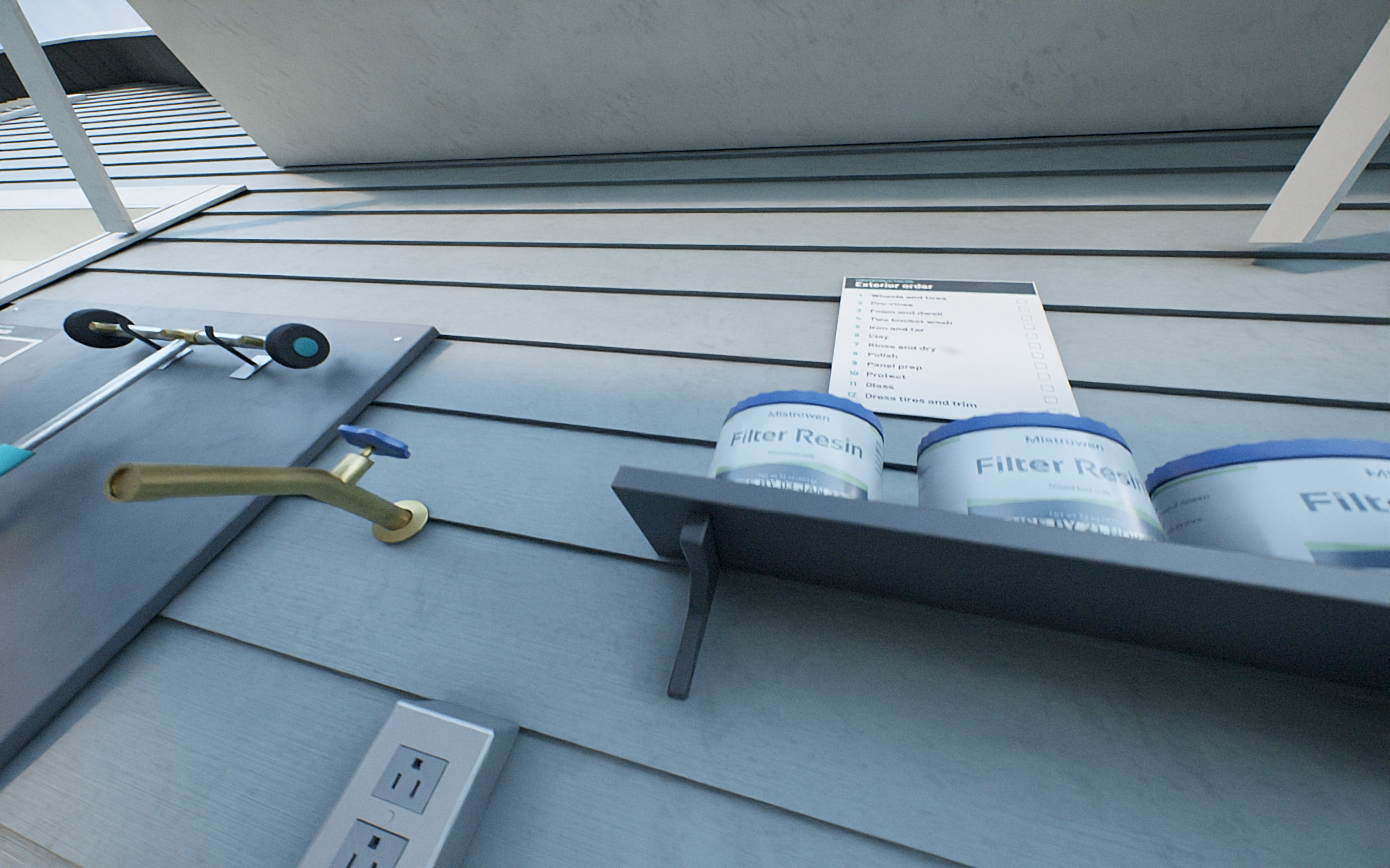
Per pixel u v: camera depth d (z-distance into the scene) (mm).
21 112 2760
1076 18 709
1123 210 671
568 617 359
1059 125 835
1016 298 544
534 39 896
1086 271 579
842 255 675
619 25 846
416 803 250
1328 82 711
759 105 912
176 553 413
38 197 1354
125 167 1582
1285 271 538
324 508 465
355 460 367
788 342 546
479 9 871
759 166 931
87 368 649
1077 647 310
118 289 883
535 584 382
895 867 250
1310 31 669
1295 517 226
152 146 1750
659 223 810
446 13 889
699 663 325
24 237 1425
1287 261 552
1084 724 279
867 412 306
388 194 1082
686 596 362
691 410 490
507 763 301
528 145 1097
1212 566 182
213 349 645
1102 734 275
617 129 1016
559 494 436
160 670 369
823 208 770
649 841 267
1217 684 287
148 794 308
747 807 274
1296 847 235
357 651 355
